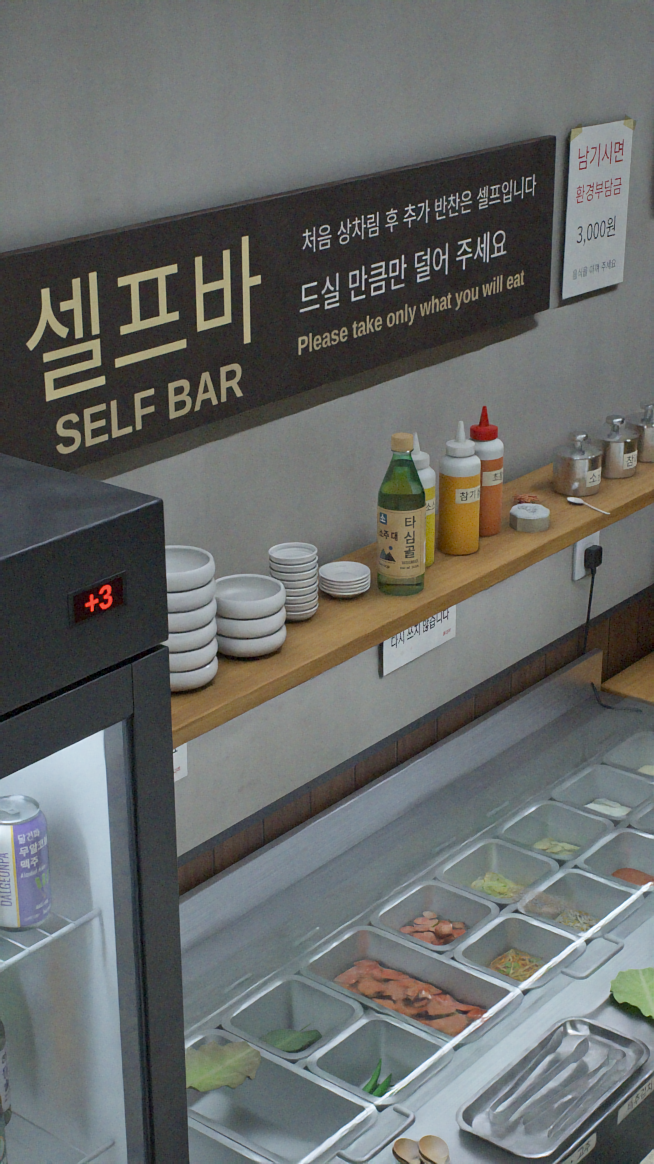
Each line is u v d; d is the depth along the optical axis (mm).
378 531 2832
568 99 3238
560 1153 2455
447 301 3044
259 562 2865
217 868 2963
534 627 3575
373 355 2921
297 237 2710
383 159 2872
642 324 3629
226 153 2593
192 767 2853
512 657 3536
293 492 2890
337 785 3174
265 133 2647
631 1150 2651
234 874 2953
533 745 3559
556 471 3283
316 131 2733
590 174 3326
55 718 1640
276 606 2607
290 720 3024
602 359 3539
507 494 3290
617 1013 2746
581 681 3714
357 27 2750
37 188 2338
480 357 3211
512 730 3542
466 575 2929
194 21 2485
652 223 3567
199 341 2597
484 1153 2455
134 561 1673
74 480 1732
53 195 2362
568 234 3316
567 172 3290
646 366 3681
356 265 2834
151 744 1751
